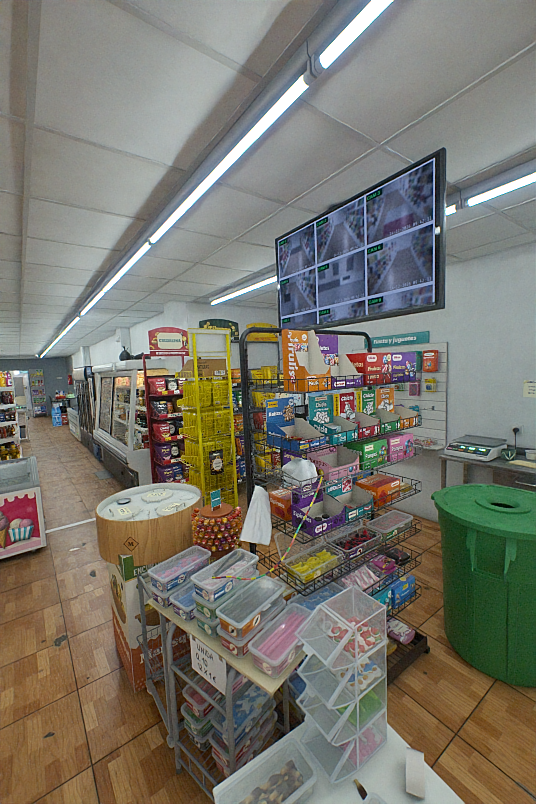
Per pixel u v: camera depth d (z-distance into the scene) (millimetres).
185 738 1583
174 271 3102
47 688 1869
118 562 1781
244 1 851
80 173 1543
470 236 2549
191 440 2710
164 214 1893
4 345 9104
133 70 1031
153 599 1510
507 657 1746
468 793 1337
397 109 1238
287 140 1381
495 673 1798
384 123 1307
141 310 4937
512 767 1415
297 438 1570
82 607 2512
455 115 1282
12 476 3634
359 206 1761
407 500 3842
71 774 1460
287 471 1468
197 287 3732
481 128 1360
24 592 2718
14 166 1471
